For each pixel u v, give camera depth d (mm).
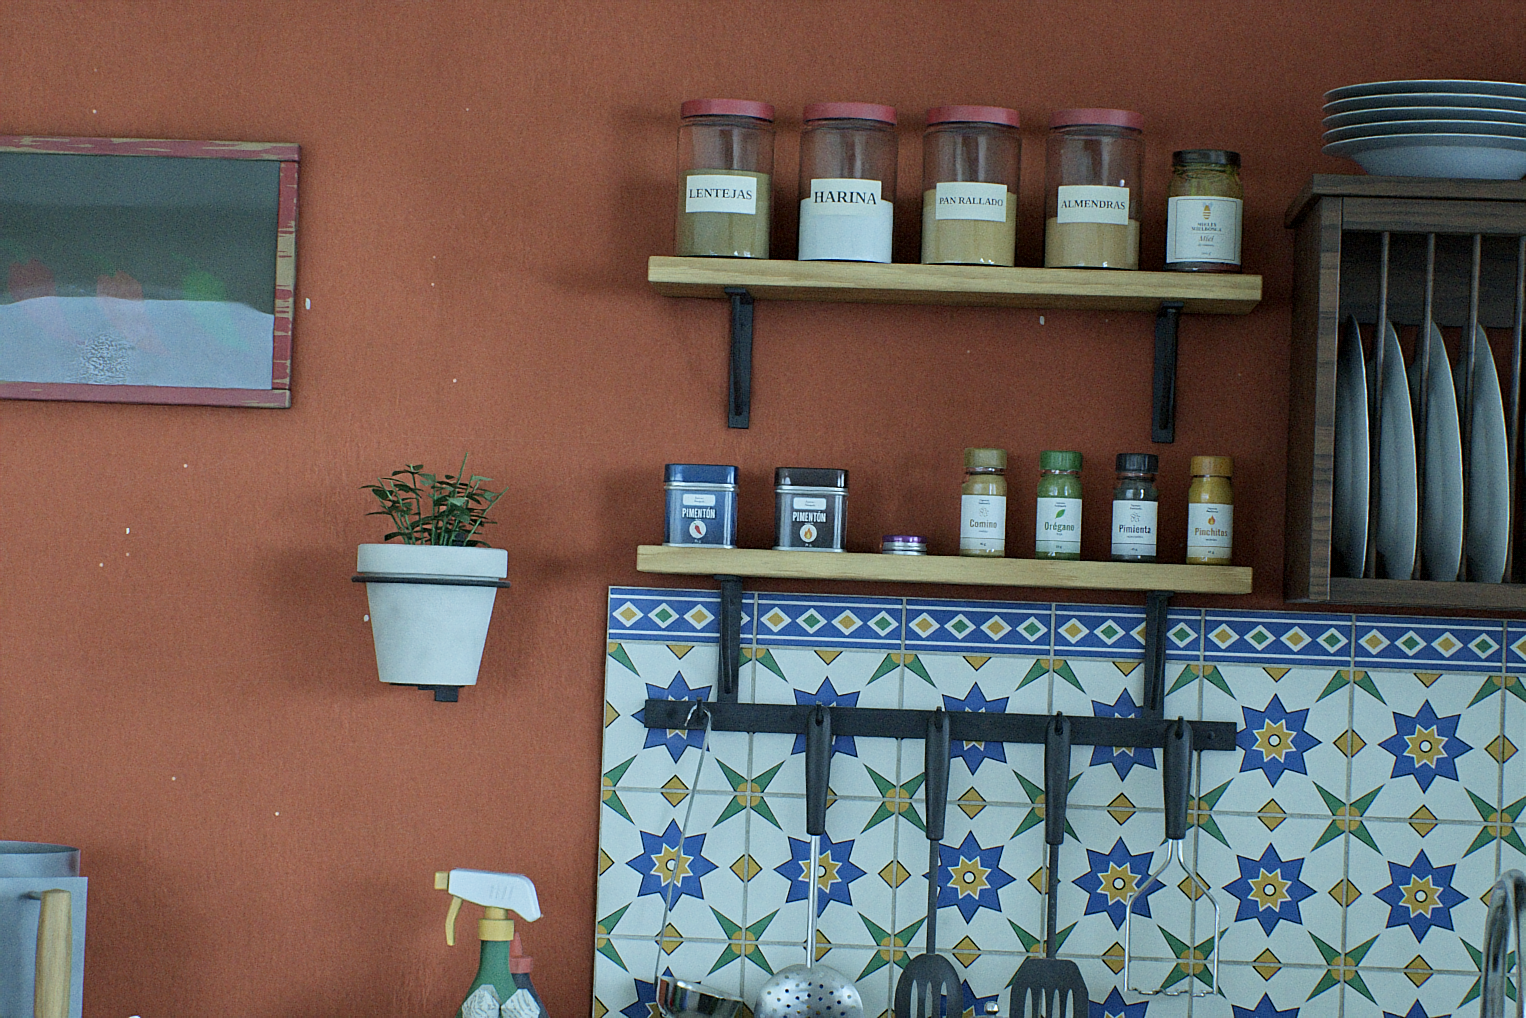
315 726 3417
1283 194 3377
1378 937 3340
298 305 3432
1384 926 3340
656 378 3408
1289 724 3352
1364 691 3349
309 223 3434
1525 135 3159
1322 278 3103
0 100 3456
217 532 3429
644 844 3386
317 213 3434
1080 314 3385
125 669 3430
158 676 3428
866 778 3375
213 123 3443
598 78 3421
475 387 3419
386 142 3432
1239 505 3370
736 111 3286
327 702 3417
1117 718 3355
